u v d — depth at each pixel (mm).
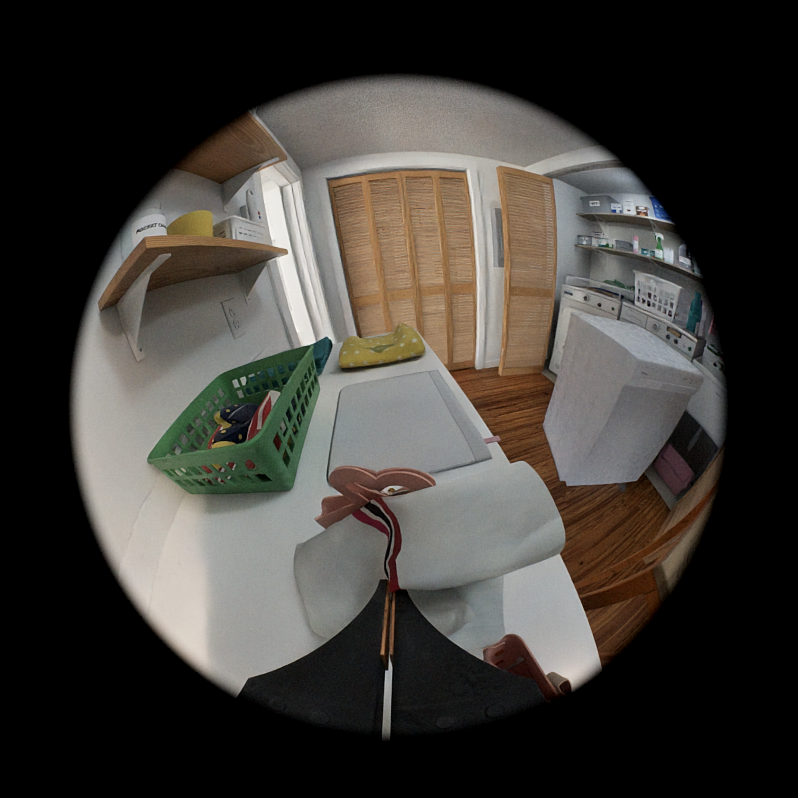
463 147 822
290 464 238
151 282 148
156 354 209
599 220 1057
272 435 201
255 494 233
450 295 1763
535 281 1533
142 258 81
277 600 128
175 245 115
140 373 174
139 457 158
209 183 213
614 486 860
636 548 514
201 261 216
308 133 497
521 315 1644
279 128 358
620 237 949
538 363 1941
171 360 247
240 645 80
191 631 68
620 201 665
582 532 743
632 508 697
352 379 450
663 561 54
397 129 617
